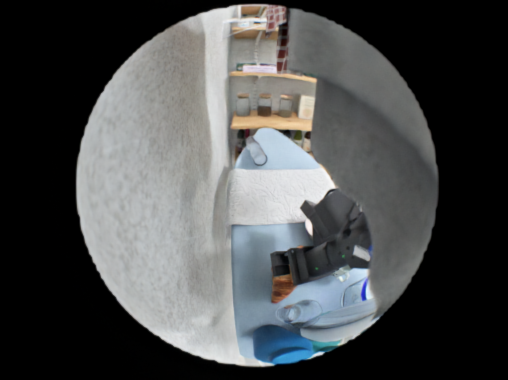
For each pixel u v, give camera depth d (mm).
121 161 91
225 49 599
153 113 137
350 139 100
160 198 170
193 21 98
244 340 177
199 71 279
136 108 99
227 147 1058
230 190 496
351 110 94
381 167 75
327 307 234
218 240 568
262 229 402
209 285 339
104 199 66
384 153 70
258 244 370
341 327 84
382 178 76
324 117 125
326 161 143
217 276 457
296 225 413
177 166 230
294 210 448
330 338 79
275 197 484
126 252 83
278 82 1004
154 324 59
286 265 251
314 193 501
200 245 329
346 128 106
